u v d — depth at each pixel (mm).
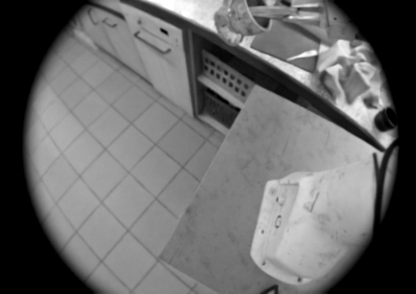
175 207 1176
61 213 1115
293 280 270
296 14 306
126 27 888
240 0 273
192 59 775
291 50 506
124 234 1099
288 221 247
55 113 1406
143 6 619
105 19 942
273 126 385
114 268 1016
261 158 358
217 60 744
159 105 1457
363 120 432
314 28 527
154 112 1432
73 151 1288
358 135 442
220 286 273
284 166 353
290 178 301
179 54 762
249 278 279
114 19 897
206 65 828
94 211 1139
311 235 215
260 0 316
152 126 1386
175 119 1415
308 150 367
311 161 359
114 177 1232
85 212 1133
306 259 220
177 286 1000
